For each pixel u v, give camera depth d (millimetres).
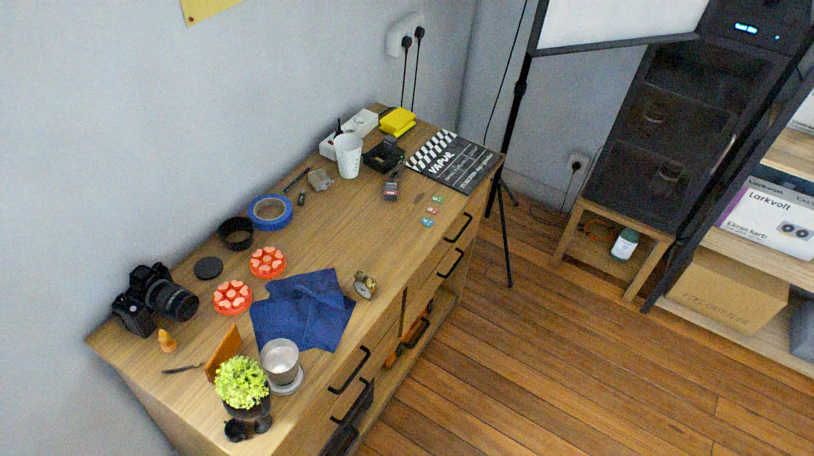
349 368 1167
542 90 2211
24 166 804
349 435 1663
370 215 1339
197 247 1232
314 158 1484
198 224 1221
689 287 1988
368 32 1505
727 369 1988
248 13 1072
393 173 1418
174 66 969
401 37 1599
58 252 924
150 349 1041
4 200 800
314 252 1242
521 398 1858
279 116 1312
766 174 1762
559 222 2493
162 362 1023
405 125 1589
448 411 1809
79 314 1026
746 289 1858
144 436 1401
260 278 1179
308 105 1402
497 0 2074
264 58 1172
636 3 1249
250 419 886
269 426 941
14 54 724
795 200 1666
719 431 1813
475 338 2020
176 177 1095
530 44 1235
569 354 1994
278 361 1022
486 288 2192
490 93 2362
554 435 1772
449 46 2071
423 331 1879
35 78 762
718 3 1297
